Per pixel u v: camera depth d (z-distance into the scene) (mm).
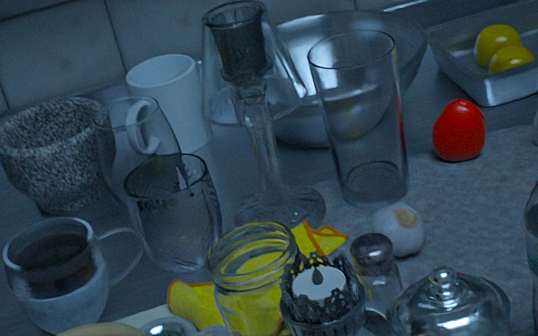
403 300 782
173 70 1271
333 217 1056
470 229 992
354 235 1022
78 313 954
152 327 931
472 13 1369
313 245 1000
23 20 1267
